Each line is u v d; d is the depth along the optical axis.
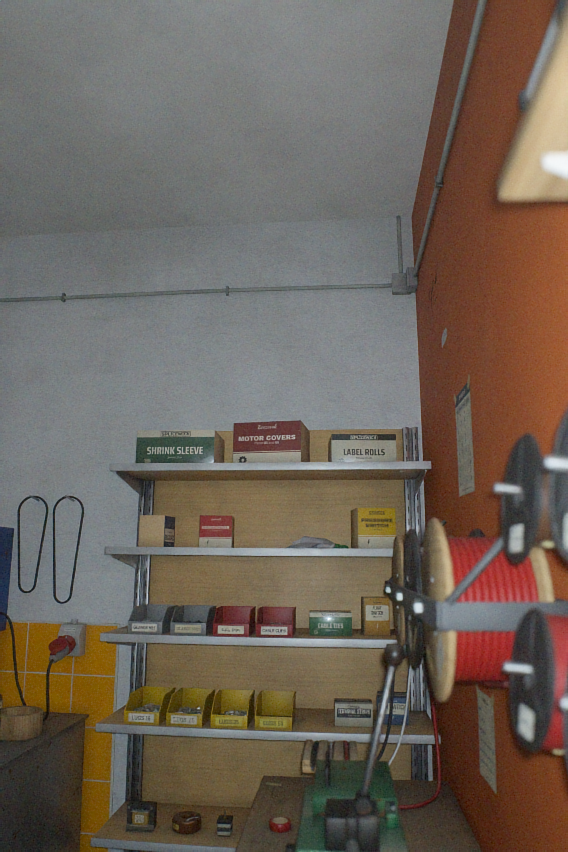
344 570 2.449
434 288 2.156
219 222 2.831
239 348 2.711
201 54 1.863
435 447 2.191
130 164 2.406
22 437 2.719
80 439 2.691
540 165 0.475
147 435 2.339
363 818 0.995
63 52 1.847
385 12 1.704
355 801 1.033
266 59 1.883
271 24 1.751
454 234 1.765
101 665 2.468
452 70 1.717
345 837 0.988
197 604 2.474
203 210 2.732
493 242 1.324
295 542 2.257
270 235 2.815
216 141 2.271
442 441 2.039
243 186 2.552
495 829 1.321
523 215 1.103
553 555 0.974
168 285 2.810
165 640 2.098
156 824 2.099
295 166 2.417
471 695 1.593
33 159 2.367
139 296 2.812
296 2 1.676
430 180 2.187
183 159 2.376
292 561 2.476
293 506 2.523
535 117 0.422
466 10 1.504
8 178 2.486
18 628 2.531
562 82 0.388
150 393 2.706
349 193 2.595
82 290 2.847
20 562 2.599
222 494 2.561
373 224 2.779
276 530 2.508
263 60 1.887
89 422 2.704
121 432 2.680
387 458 2.262
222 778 2.323
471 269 1.551
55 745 2.144
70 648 2.384
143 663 2.429
